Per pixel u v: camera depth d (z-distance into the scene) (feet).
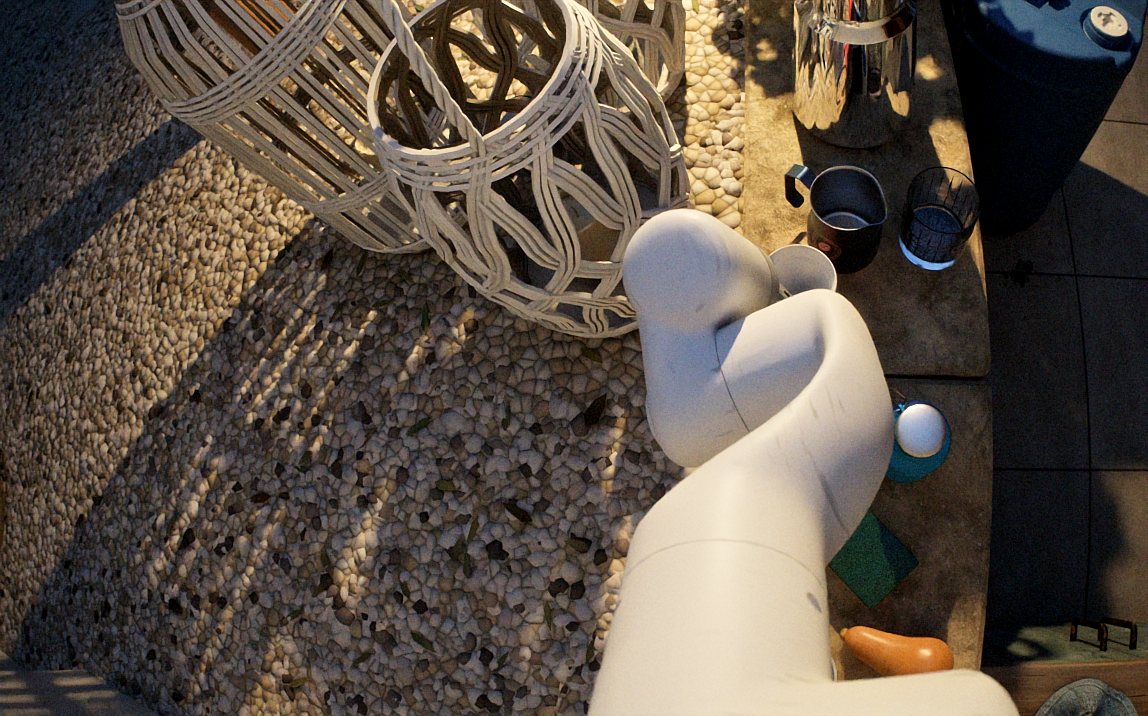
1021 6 2.646
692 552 0.748
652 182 2.768
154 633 3.057
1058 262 4.264
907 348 2.264
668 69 2.767
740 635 0.628
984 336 2.182
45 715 2.335
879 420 0.942
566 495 2.613
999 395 4.187
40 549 3.515
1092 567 3.649
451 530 2.703
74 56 5.388
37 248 4.455
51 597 3.358
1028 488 3.954
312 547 2.914
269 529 3.012
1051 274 4.262
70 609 3.290
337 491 2.950
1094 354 4.013
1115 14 2.527
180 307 3.619
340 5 1.915
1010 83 2.921
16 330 4.254
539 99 1.511
